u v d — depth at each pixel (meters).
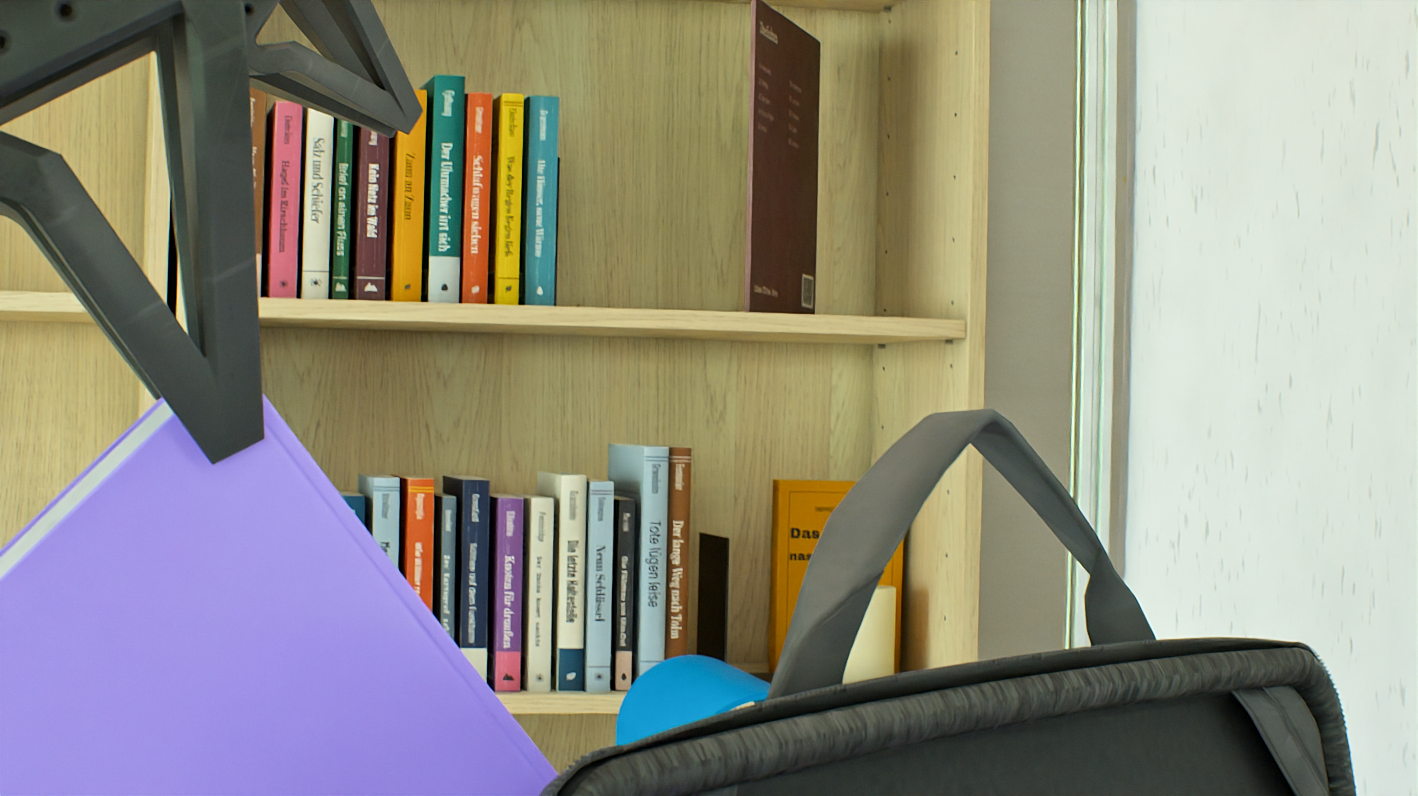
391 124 0.876
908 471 0.533
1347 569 1.175
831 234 2.814
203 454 0.427
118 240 0.404
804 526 2.678
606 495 2.461
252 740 0.442
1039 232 2.911
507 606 2.443
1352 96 1.180
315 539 0.443
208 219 0.407
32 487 2.601
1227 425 1.314
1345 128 1.188
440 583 2.430
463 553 2.436
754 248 2.505
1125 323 1.447
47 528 0.417
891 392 2.761
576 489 2.457
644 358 2.763
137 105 2.625
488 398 2.721
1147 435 1.398
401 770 0.461
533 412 2.733
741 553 2.791
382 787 0.459
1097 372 1.429
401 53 2.695
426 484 2.417
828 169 2.813
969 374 2.525
